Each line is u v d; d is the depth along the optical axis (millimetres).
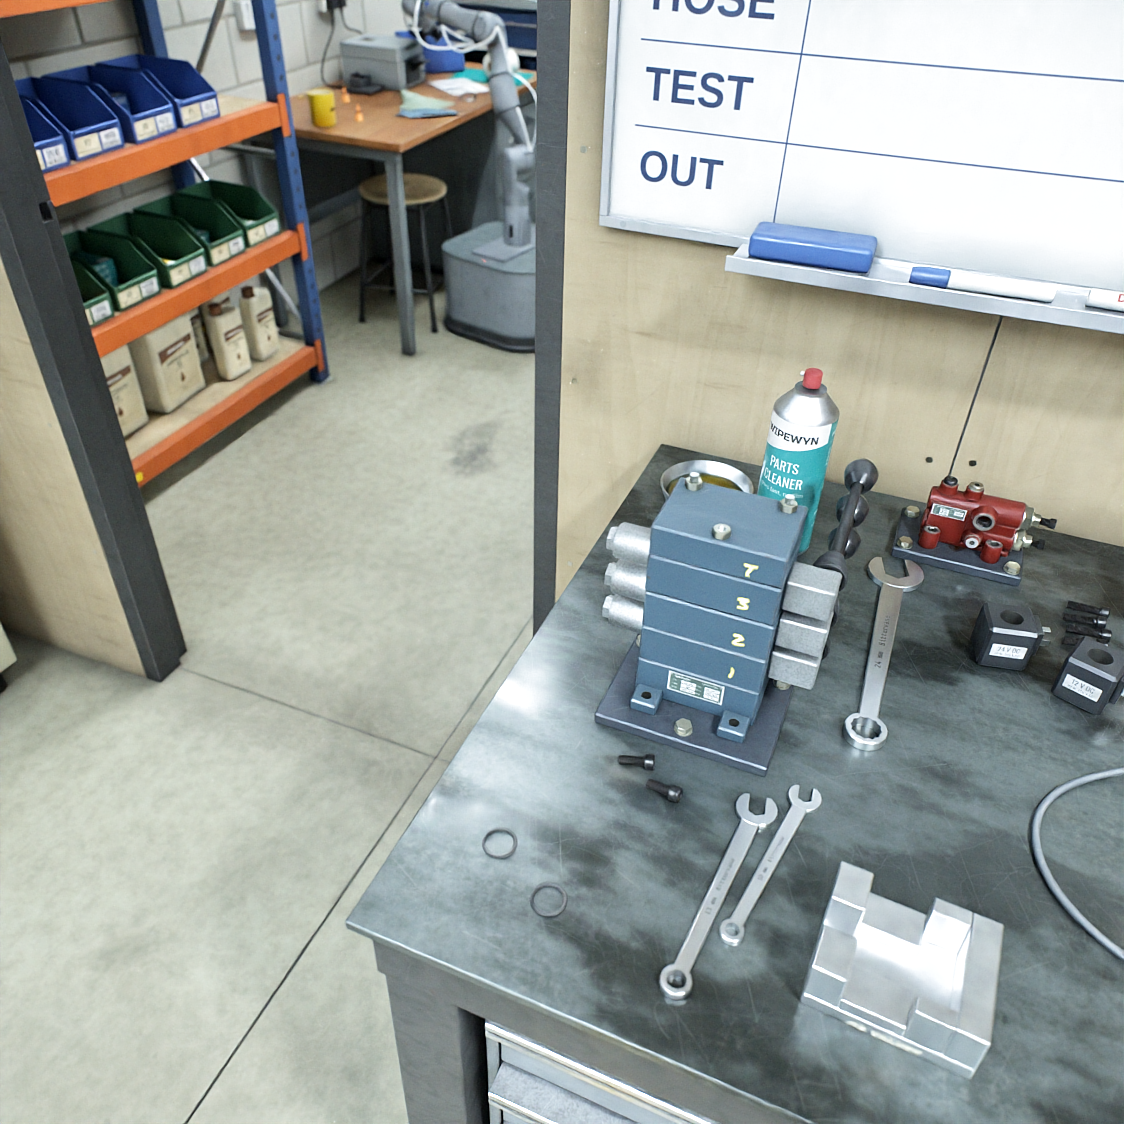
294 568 2464
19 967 1608
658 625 812
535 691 884
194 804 1872
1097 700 867
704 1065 622
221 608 2333
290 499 2713
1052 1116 606
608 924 699
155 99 2425
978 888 731
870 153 964
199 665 2176
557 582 1483
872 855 752
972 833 771
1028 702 889
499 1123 900
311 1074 1480
